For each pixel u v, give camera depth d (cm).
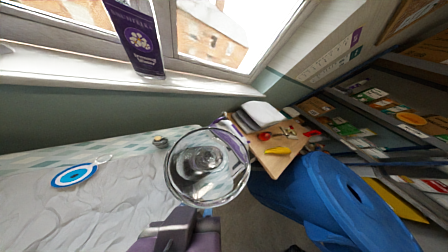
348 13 30.3
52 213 15.5
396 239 41.8
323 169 59.1
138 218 18.3
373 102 89.1
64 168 19.2
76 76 18.6
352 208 45.1
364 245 34.6
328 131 106.6
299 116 136.9
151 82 26.4
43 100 20.1
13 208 14.6
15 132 24.2
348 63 70.8
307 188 52.8
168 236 7.9
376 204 52.2
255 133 60.5
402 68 77.4
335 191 49.1
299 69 50.5
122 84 21.8
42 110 21.8
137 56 21.1
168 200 21.5
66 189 17.6
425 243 76.1
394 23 41.8
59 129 28.4
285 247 79.5
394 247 38.6
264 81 59.4
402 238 43.4
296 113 84.8
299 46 41.8
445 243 72.7
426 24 58.9
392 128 94.1
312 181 51.3
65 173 18.3
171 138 32.6
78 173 18.9
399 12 36.1
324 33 35.2
